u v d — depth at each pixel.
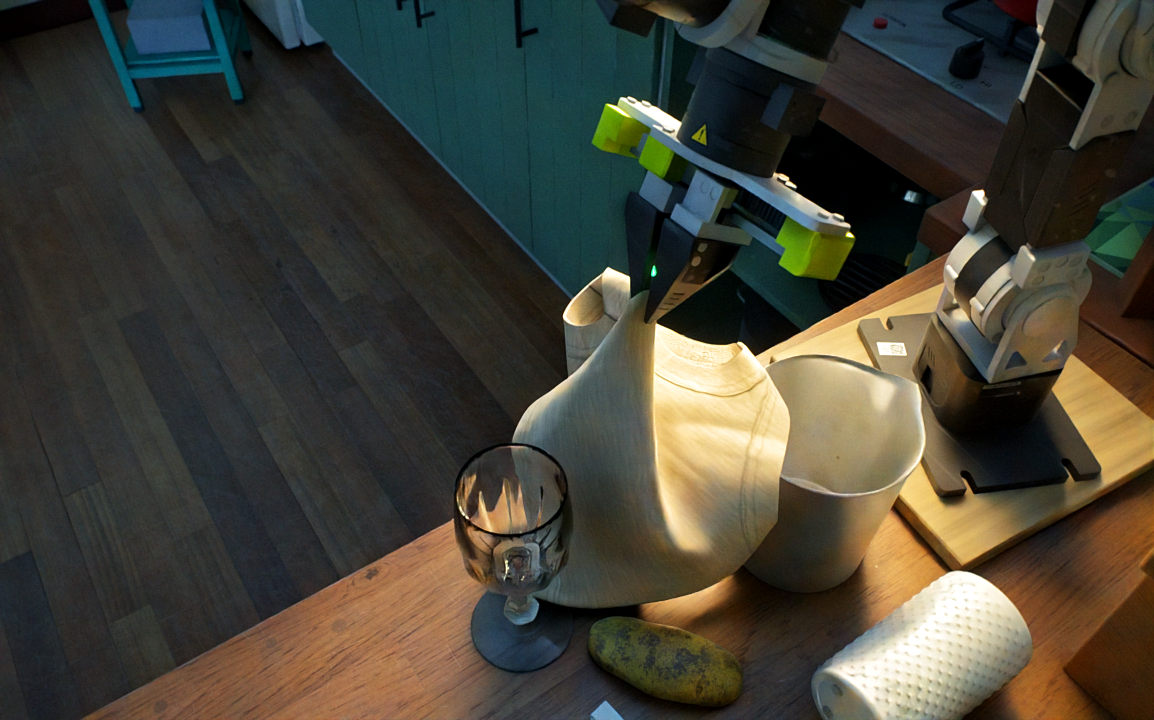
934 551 0.668
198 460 1.840
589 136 1.640
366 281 2.193
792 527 0.584
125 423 1.902
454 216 2.359
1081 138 0.521
